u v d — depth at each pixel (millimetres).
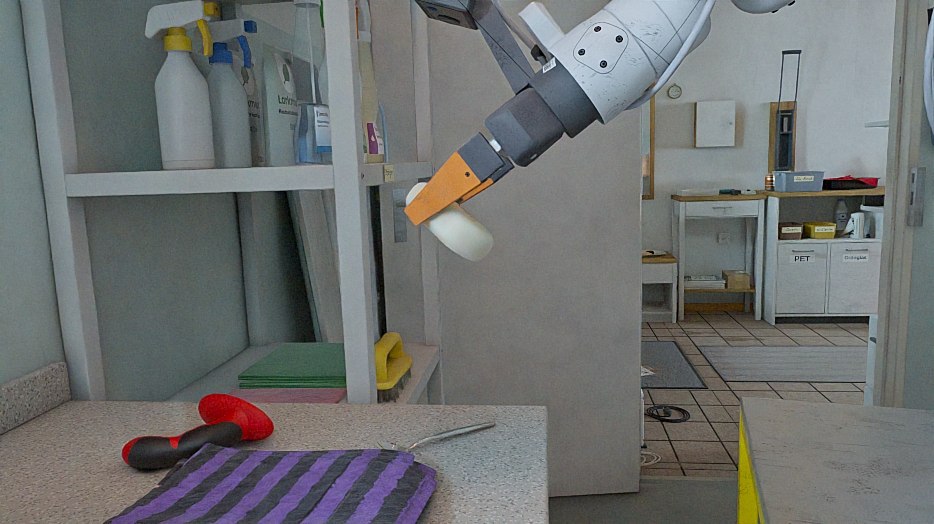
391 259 2165
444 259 2174
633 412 2284
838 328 4374
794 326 4462
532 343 2230
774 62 4681
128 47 984
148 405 800
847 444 732
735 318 4731
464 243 515
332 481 522
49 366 802
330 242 1652
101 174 796
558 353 2240
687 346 4086
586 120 518
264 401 1008
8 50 763
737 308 4953
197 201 1171
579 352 2243
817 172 4329
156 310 1043
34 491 592
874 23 4566
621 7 493
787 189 4382
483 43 2082
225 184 779
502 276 2192
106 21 935
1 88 753
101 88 922
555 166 2149
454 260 2176
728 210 4573
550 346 2235
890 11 4543
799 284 4451
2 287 749
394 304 2186
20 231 776
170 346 1080
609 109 507
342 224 767
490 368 2235
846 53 4616
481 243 523
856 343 4025
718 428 2856
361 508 479
